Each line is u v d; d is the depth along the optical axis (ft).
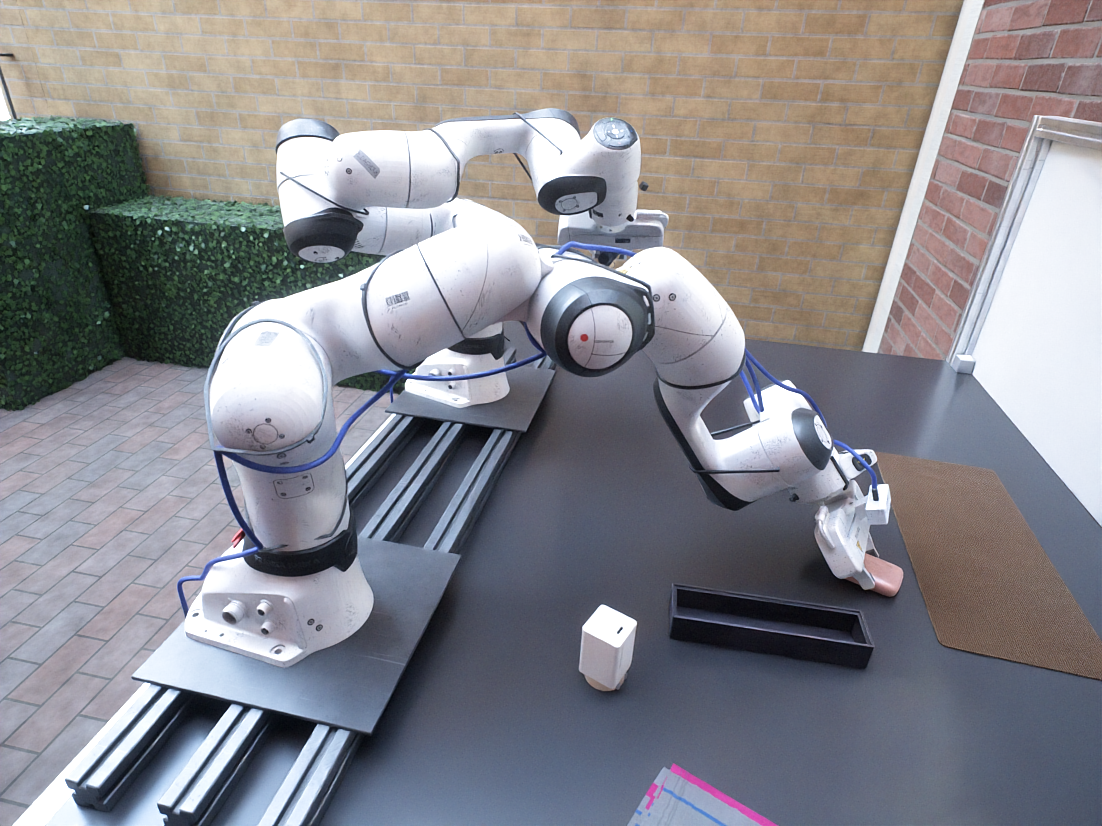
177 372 10.411
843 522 3.100
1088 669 2.847
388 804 2.237
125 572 6.459
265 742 2.421
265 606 2.498
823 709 2.626
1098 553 3.551
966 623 3.054
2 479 7.748
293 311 2.270
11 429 8.736
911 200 8.496
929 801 2.315
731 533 3.586
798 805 2.283
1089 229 4.263
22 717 5.060
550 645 2.860
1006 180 6.093
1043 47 5.770
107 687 5.311
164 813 2.101
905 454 4.391
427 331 2.173
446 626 2.935
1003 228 5.179
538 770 2.359
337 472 2.423
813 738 2.511
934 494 3.974
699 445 2.909
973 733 2.558
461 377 2.633
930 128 8.175
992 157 6.437
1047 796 2.350
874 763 2.432
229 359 2.021
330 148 3.118
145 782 2.280
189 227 9.432
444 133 3.278
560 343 2.149
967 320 5.538
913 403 5.069
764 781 2.354
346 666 2.542
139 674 2.483
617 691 2.664
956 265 6.903
